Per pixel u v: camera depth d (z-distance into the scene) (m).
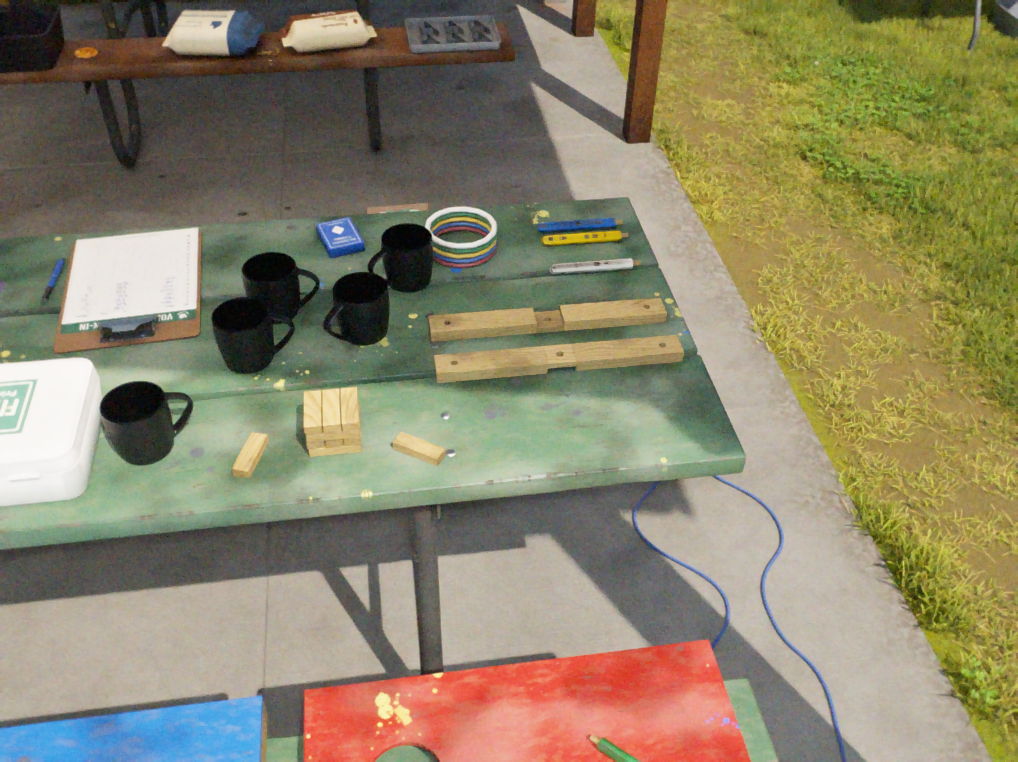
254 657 2.019
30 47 2.953
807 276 3.074
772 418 2.580
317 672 1.996
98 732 1.358
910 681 2.008
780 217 3.326
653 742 1.364
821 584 2.185
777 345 2.811
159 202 3.302
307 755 1.339
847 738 1.912
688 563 2.221
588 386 1.530
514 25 4.477
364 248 1.789
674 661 1.460
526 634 2.073
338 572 2.182
